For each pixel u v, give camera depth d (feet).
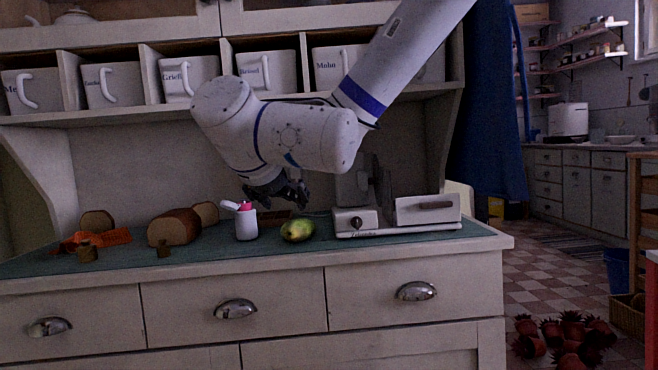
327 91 3.122
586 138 11.744
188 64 3.099
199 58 3.152
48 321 2.621
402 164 4.170
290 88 3.220
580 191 10.958
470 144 3.368
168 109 3.089
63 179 3.869
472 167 3.359
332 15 3.061
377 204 3.734
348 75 2.059
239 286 2.692
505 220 13.596
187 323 2.705
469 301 2.768
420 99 3.974
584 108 11.479
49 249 3.408
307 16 3.054
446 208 2.836
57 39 3.001
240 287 2.693
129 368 2.725
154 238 3.131
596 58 11.181
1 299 2.637
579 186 10.976
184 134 4.048
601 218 10.242
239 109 1.675
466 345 2.804
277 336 2.810
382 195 3.257
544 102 14.484
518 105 14.459
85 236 3.372
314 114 1.658
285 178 2.328
